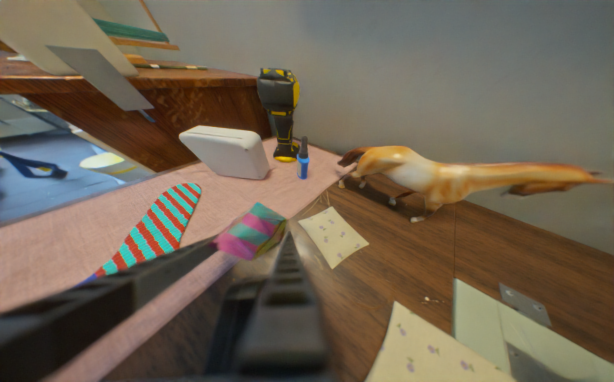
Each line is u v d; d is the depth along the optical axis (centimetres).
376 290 14.1
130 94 18.9
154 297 7.2
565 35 11.9
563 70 13.0
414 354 11.0
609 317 14.0
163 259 8.7
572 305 14.5
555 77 13.5
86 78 15.9
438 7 14.2
